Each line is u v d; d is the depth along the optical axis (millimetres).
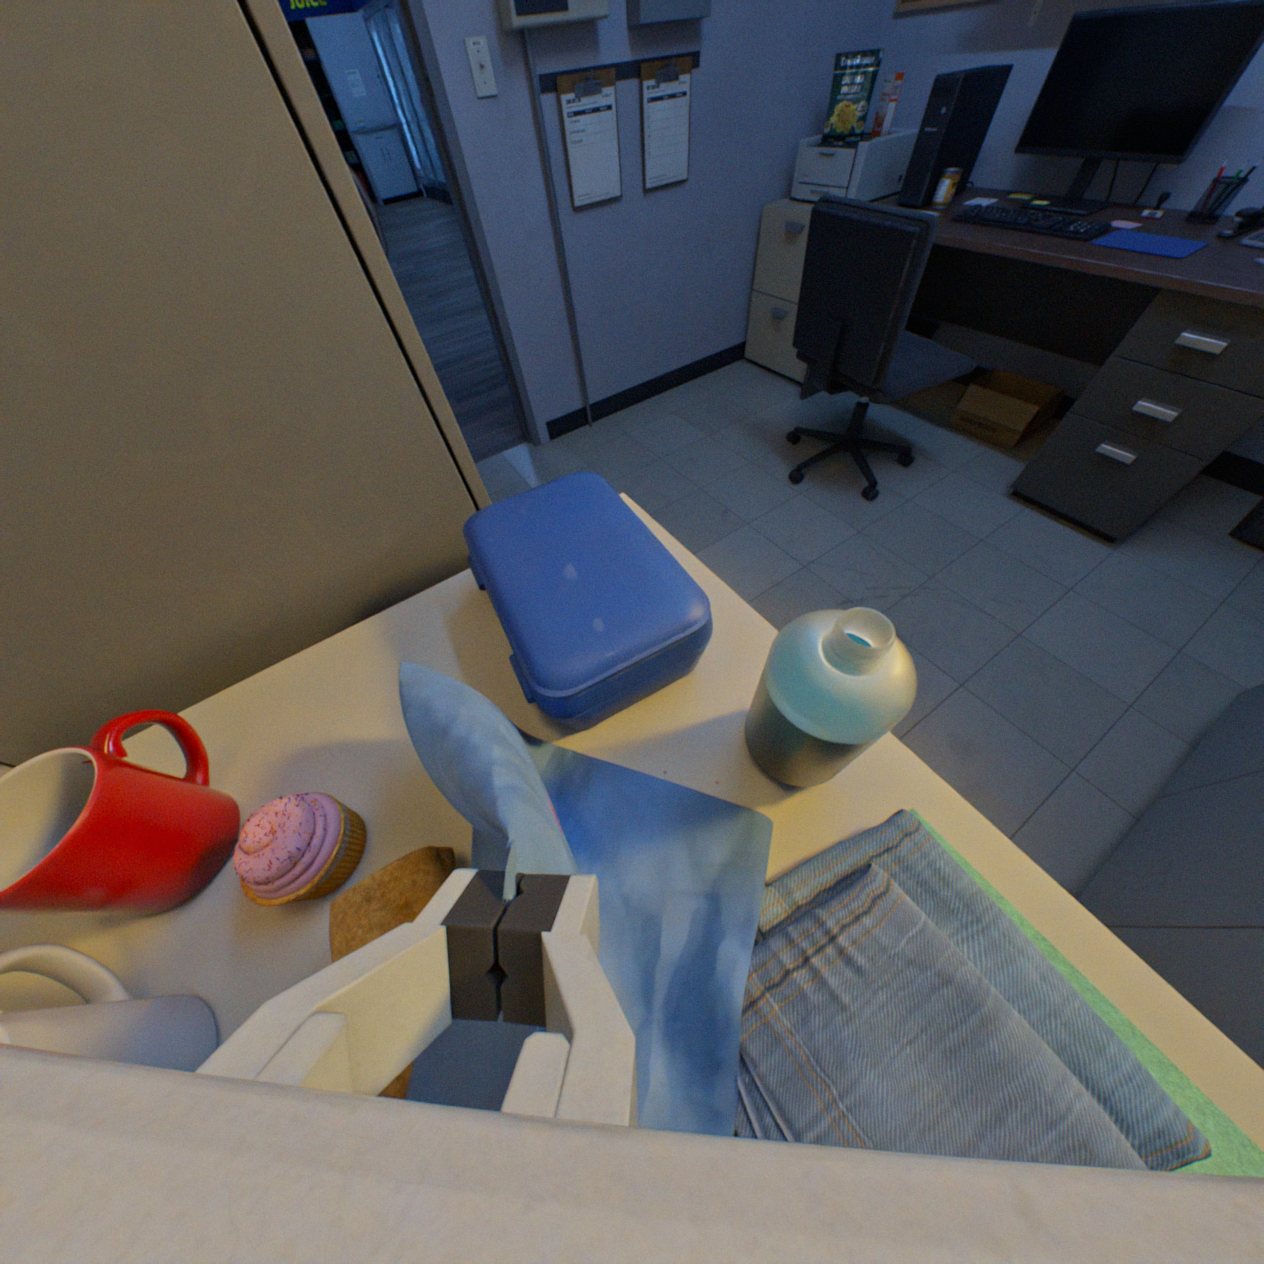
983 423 1863
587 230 1694
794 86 1757
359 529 374
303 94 214
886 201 1715
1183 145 1216
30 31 164
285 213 234
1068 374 1843
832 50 1744
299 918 252
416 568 432
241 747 324
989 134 1684
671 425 2202
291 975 236
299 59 206
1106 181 1505
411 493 379
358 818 279
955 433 1949
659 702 316
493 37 1232
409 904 209
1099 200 1495
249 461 299
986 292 1850
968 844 245
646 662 267
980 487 1718
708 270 2089
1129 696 1164
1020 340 1835
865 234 1139
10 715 315
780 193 2031
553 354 1943
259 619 376
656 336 2169
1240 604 1300
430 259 4754
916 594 1434
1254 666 1180
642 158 1635
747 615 355
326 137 227
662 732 302
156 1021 200
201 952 246
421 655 361
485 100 1308
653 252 1890
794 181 1922
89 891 212
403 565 421
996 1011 182
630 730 305
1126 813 1001
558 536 325
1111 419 1304
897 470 1827
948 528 1600
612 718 311
